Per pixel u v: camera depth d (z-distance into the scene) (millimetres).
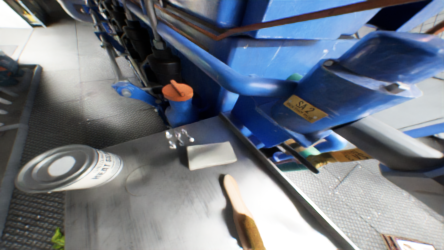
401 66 87
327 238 208
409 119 1087
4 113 1107
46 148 965
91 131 1117
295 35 236
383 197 1078
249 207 223
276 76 423
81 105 1304
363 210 981
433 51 77
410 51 81
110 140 1084
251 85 143
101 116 1244
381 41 89
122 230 181
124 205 200
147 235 181
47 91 1372
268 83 146
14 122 1069
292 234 205
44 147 968
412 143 115
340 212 947
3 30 2225
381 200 1057
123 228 182
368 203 1024
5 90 1184
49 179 157
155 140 288
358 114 121
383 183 1174
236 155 291
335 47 425
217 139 315
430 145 1678
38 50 1929
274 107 196
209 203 219
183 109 374
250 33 202
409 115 1077
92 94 1438
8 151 910
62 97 1343
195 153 255
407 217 992
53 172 162
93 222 182
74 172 163
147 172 239
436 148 1652
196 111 429
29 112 1148
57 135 1048
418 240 863
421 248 848
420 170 109
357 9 98
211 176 251
